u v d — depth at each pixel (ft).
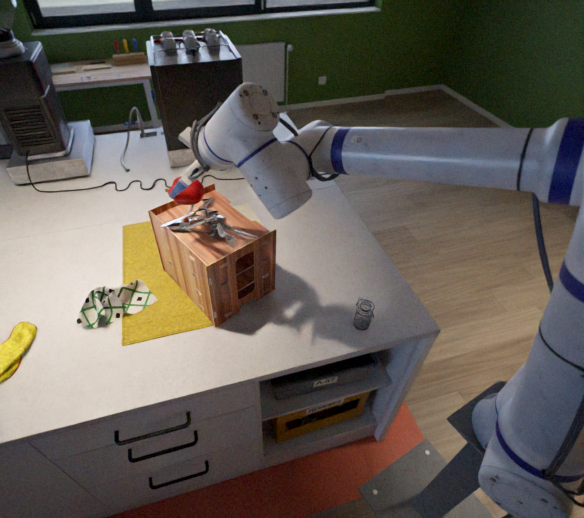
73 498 4.244
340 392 4.687
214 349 3.697
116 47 11.254
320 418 5.336
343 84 14.748
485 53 13.824
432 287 8.190
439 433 5.987
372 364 4.527
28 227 5.035
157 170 6.063
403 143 2.260
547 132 1.860
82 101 12.641
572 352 1.740
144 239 4.842
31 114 5.210
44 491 3.925
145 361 3.602
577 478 2.211
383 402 5.194
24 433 3.122
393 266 4.514
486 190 10.832
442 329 7.406
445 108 14.896
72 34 11.352
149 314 3.984
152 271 4.435
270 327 3.883
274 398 4.631
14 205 5.387
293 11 12.986
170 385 3.427
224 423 4.004
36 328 3.849
